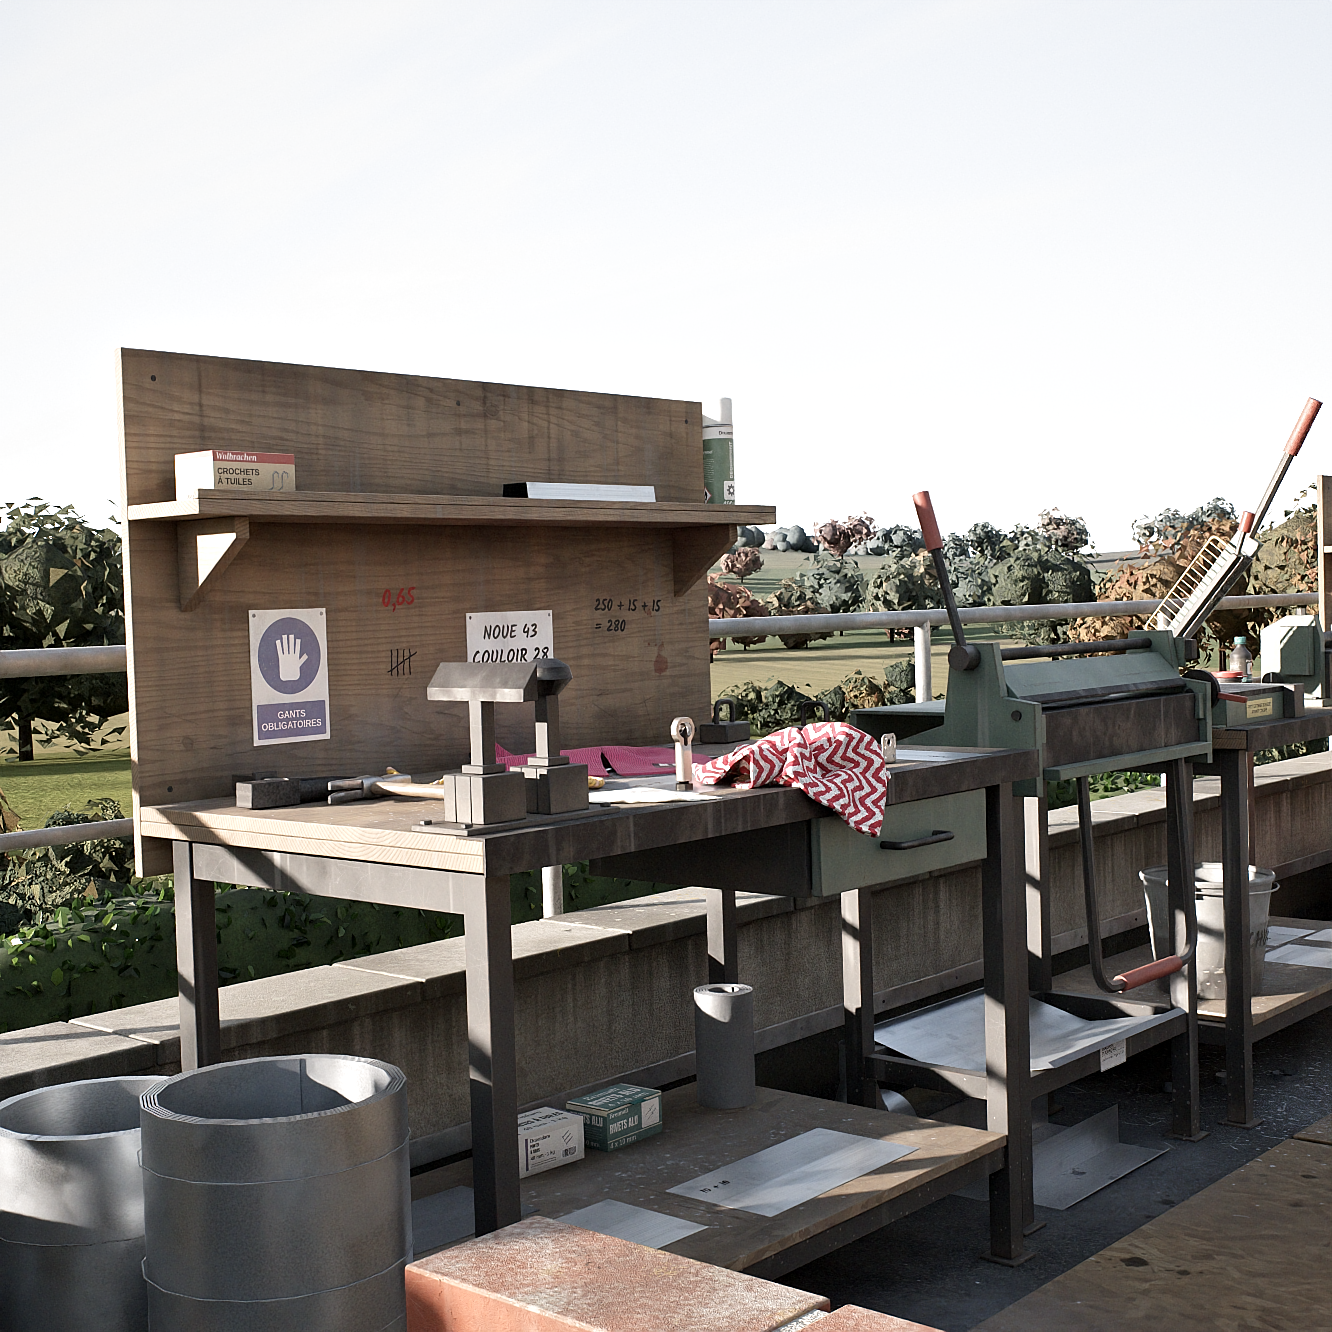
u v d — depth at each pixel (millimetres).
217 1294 1926
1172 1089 3681
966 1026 3608
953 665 3162
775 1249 2542
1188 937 3501
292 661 2740
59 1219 2158
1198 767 3772
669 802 2396
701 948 3583
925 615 4614
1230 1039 3748
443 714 2970
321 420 2784
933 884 4205
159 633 2570
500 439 3065
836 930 3921
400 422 2901
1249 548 4067
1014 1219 3027
